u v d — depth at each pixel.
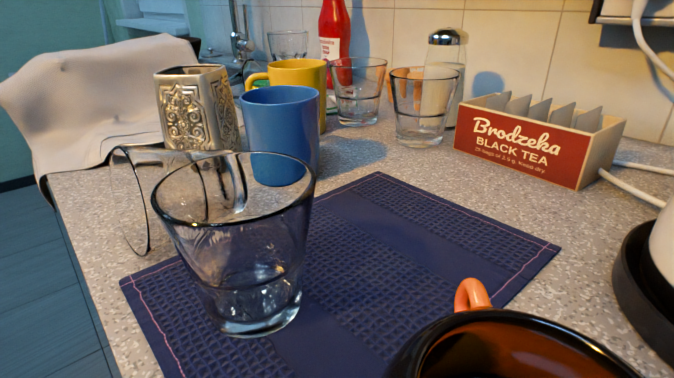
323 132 0.544
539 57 0.550
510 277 0.263
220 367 0.206
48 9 2.263
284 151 0.373
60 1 2.286
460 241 0.302
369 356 0.210
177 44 0.590
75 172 0.450
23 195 2.379
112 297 0.261
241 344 0.220
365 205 0.356
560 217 0.333
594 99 0.513
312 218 0.339
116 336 0.231
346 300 0.248
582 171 0.362
